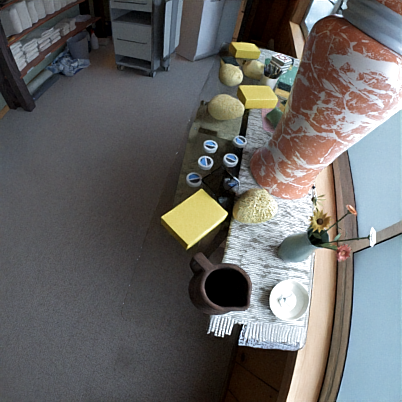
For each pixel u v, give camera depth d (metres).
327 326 0.619
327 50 0.358
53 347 1.023
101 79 2.141
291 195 0.758
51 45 1.827
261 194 0.679
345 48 0.327
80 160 1.643
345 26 0.322
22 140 1.675
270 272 0.648
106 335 1.113
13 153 1.604
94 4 2.074
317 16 1.457
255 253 0.672
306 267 0.665
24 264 1.229
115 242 1.387
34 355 0.973
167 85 2.175
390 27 0.261
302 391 0.509
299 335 0.561
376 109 0.380
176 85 2.189
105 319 1.158
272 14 2.465
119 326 1.150
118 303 1.213
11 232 1.310
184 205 0.665
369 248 0.610
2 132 1.695
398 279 0.457
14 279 1.171
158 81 2.196
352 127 0.449
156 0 1.500
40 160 1.603
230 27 2.321
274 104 0.980
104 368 1.016
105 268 1.302
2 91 1.625
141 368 1.047
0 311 1.054
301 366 0.552
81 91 2.025
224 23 2.205
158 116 1.944
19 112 1.827
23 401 0.789
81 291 1.214
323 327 0.617
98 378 0.980
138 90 2.096
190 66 2.398
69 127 1.788
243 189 0.776
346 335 0.552
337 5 1.100
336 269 0.718
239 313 0.582
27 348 0.984
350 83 0.361
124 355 1.072
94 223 1.428
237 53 1.185
